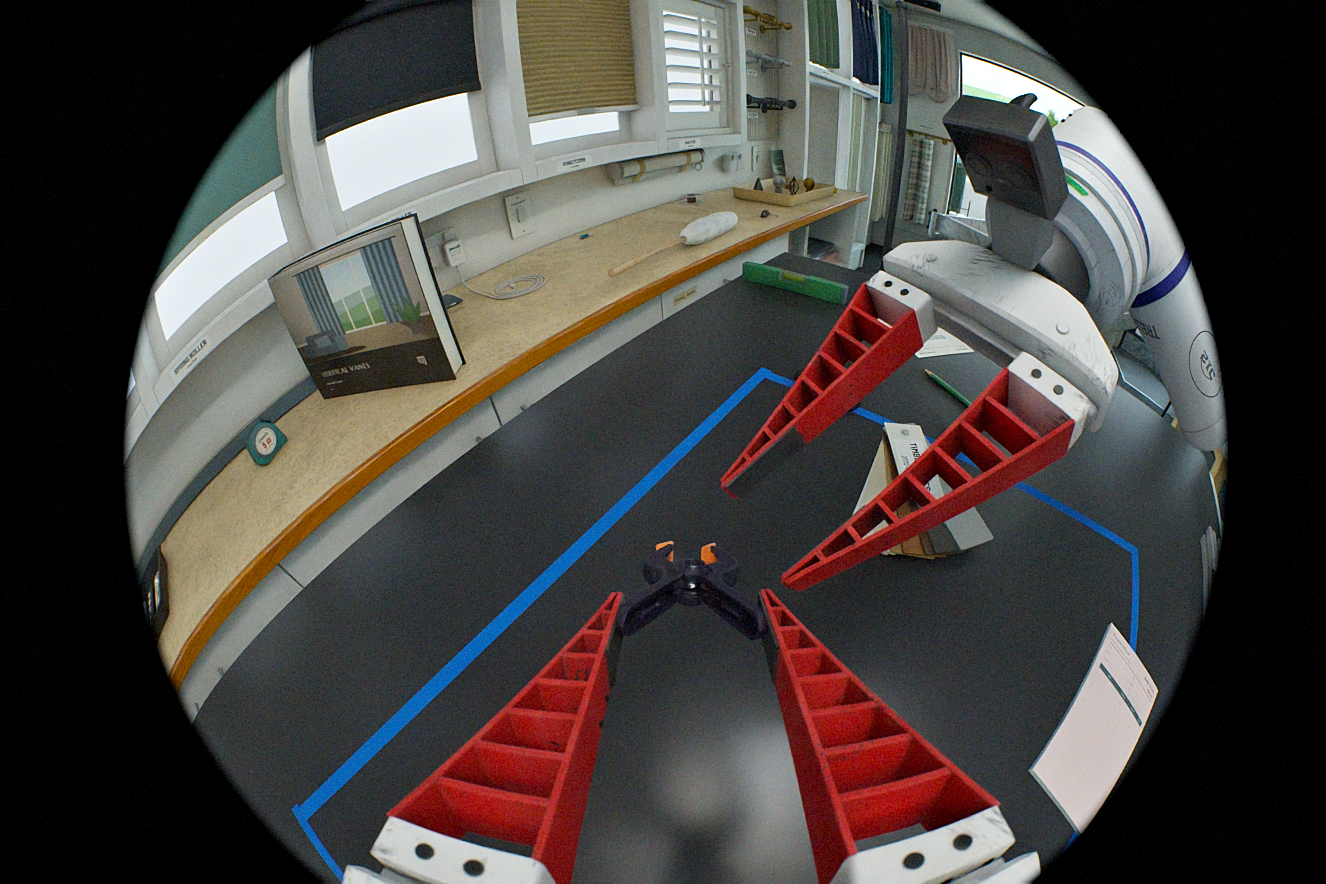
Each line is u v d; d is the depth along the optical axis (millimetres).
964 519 384
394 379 574
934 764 71
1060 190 91
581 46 707
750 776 261
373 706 291
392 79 465
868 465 476
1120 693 214
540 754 83
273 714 257
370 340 521
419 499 474
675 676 324
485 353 630
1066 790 172
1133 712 188
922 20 1641
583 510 453
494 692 313
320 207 468
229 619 330
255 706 256
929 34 1696
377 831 202
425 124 603
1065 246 119
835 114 1713
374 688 304
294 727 255
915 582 365
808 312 754
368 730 273
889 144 2520
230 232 378
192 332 384
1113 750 172
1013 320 131
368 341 521
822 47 1289
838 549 158
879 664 314
